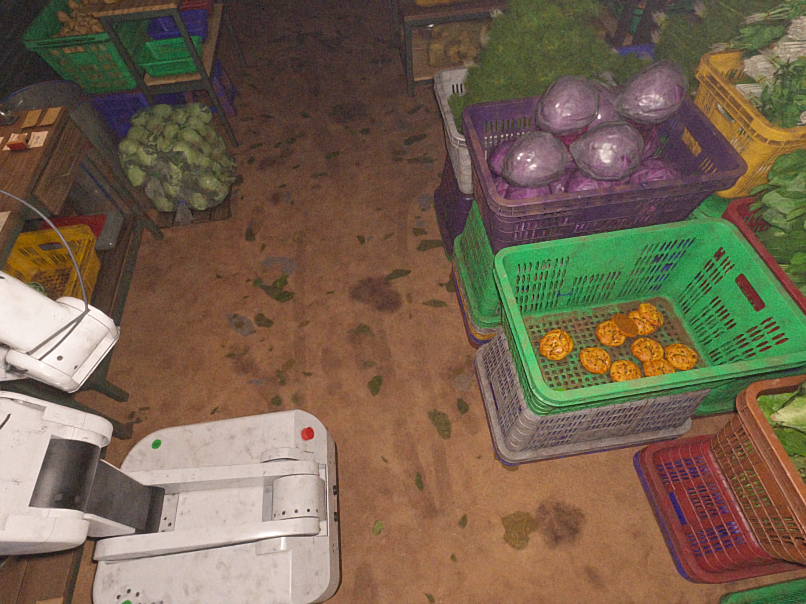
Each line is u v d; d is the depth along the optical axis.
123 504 0.960
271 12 3.621
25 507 0.683
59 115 1.620
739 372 1.014
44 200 1.459
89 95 2.444
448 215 2.036
